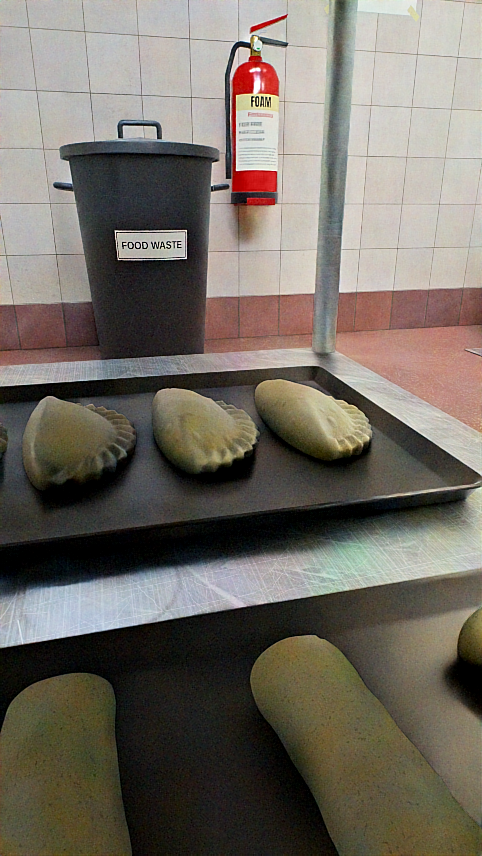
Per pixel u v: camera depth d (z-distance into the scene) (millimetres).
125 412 618
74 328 1869
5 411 622
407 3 1749
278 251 1940
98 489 447
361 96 1819
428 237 2055
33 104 1612
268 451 517
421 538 383
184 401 509
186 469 460
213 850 194
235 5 1642
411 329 2162
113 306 1448
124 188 1308
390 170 1930
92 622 306
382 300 2103
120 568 352
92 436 481
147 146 1257
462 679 265
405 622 301
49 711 208
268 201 1696
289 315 2036
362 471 477
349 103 763
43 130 1641
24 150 1648
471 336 2039
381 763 189
